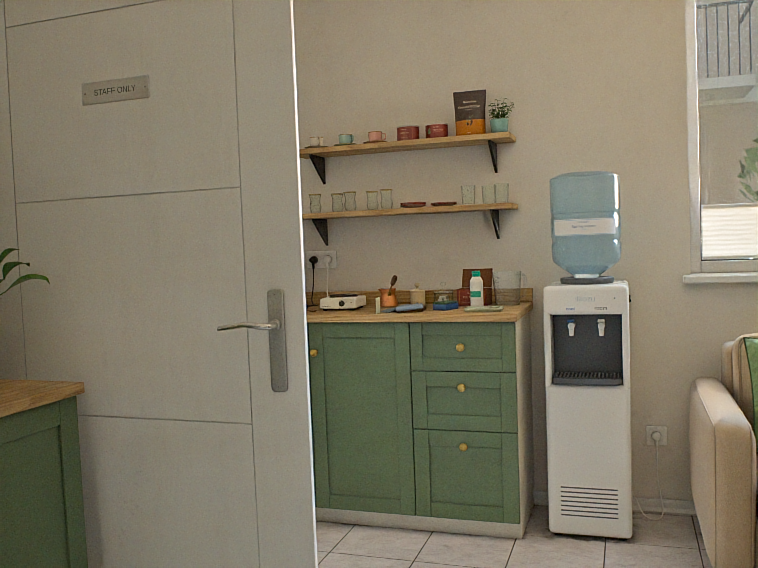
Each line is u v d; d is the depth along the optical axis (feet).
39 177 6.287
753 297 9.508
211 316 5.830
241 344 5.759
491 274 10.373
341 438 9.813
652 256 9.874
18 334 6.469
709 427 7.200
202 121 5.746
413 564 8.703
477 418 9.182
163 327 5.979
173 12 5.769
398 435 9.529
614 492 9.047
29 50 6.240
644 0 9.700
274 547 5.781
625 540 9.125
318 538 9.592
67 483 5.746
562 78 10.099
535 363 10.463
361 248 11.191
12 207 6.402
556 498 9.279
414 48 10.734
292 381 5.638
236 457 5.838
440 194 10.748
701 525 7.731
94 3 6.000
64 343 6.312
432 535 9.545
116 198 6.047
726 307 9.620
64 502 5.731
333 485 9.894
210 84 5.704
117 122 5.998
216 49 5.668
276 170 5.570
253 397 5.755
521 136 10.326
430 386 9.374
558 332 9.538
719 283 9.629
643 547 8.895
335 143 11.218
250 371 5.750
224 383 5.830
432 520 9.678
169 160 5.863
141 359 6.068
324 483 9.909
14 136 6.347
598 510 9.122
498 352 9.069
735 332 9.603
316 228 11.018
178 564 6.081
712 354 9.710
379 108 10.961
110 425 6.211
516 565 8.561
